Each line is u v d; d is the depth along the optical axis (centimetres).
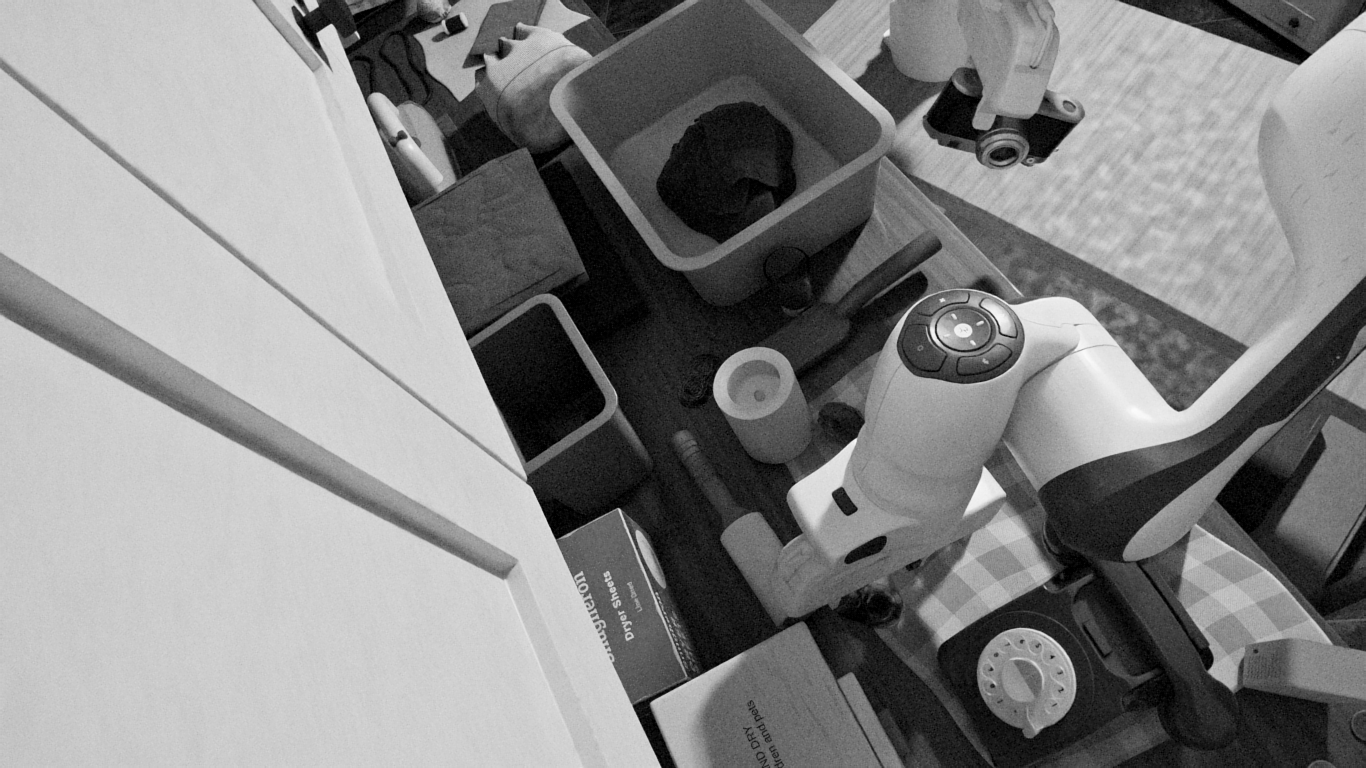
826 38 132.4
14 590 9.9
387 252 37.6
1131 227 102.1
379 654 17.8
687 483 85.0
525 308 79.4
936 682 69.7
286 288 22.7
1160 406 45.7
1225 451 42.2
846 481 55.8
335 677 15.7
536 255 90.5
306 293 23.9
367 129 48.4
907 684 70.4
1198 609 66.3
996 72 64.5
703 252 97.4
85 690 10.1
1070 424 46.4
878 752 56.2
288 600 15.7
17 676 9.3
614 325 95.3
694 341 92.6
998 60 64.3
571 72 100.0
